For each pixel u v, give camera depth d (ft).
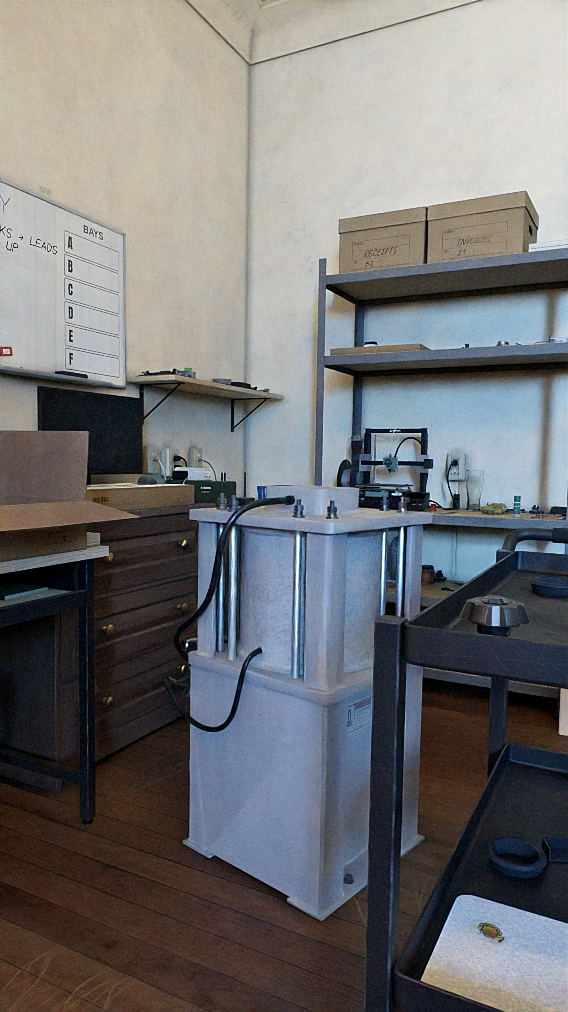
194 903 4.999
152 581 7.765
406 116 10.661
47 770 6.223
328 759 4.835
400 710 2.137
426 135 10.540
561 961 2.379
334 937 4.667
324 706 4.762
